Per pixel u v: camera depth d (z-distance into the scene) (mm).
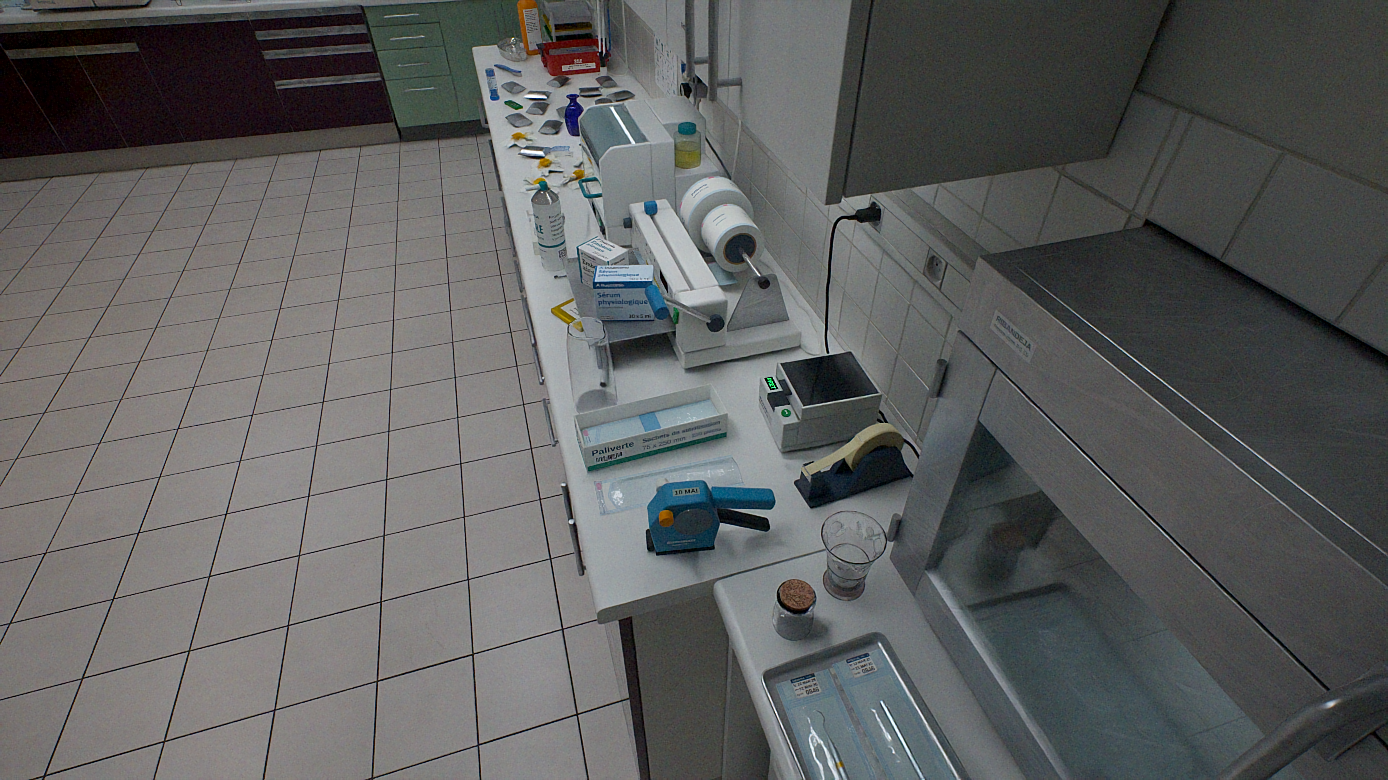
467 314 3134
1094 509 599
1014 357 658
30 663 1900
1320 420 502
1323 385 531
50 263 3476
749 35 784
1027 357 641
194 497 2332
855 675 924
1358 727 424
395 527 2231
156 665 1890
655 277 1485
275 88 4237
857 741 861
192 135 4266
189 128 4240
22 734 1761
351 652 1911
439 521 2248
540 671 1865
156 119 4164
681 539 1054
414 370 2833
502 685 1837
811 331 1516
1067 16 634
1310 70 568
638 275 1374
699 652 1172
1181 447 506
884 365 1314
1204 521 500
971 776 835
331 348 2949
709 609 1094
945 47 617
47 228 3748
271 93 4248
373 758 1705
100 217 3845
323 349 2942
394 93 4408
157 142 4238
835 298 1460
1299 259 594
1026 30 631
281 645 1929
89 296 3253
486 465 2433
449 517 2260
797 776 835
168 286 3317
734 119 1838
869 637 957
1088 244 695
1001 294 658
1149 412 526
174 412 2650
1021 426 668
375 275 3388
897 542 966
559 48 2968
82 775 1686
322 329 3051
